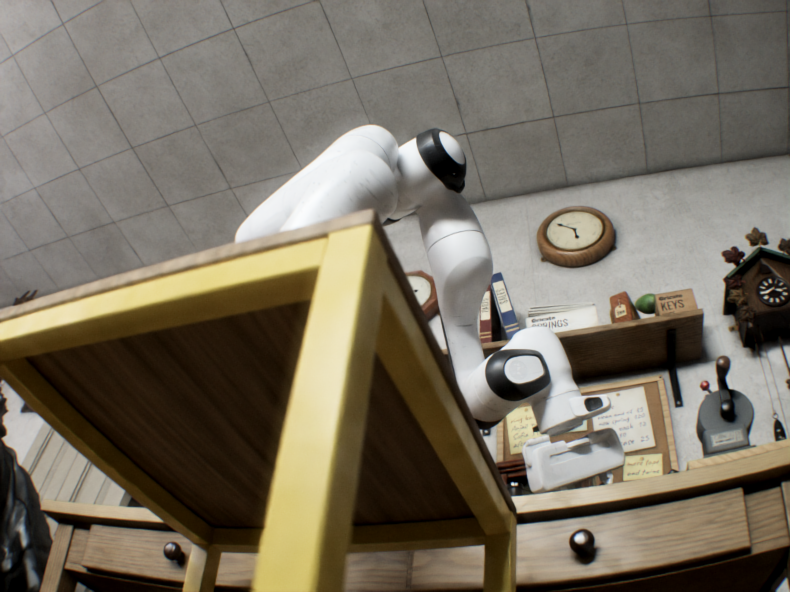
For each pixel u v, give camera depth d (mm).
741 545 685
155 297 453
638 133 2088
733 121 1984
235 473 692
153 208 2526
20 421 2370
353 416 332
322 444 307
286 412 588
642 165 2180
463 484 600
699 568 707
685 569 711
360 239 409
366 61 2004
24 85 2094
